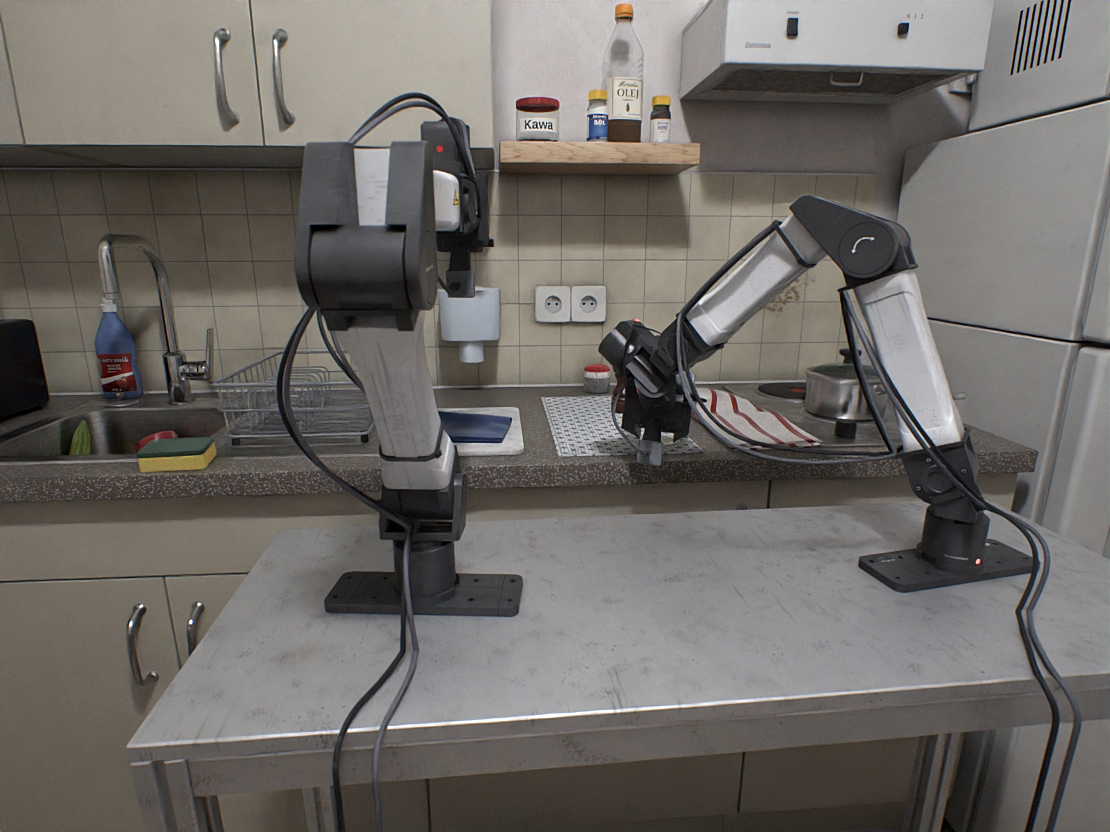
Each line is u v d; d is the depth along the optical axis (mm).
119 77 1076
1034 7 1146
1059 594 687
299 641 607
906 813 1096
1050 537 824
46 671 1068
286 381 569
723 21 1154
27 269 1420
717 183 1492
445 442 636
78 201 1392
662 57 1420
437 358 1546
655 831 1347
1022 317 1154
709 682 549
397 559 650
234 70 1087
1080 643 601
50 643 1055
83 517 1004
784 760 1243
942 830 1403
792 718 539
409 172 464
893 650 592
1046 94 1125
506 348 1553
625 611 658
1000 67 1231
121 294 1450
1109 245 984
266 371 1521
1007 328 1189
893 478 1101
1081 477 1055
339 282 460
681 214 1504
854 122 1489
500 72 1402
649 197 1488
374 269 455
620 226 1500
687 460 1032
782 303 1579
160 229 1421
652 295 1548
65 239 1410
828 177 1509
